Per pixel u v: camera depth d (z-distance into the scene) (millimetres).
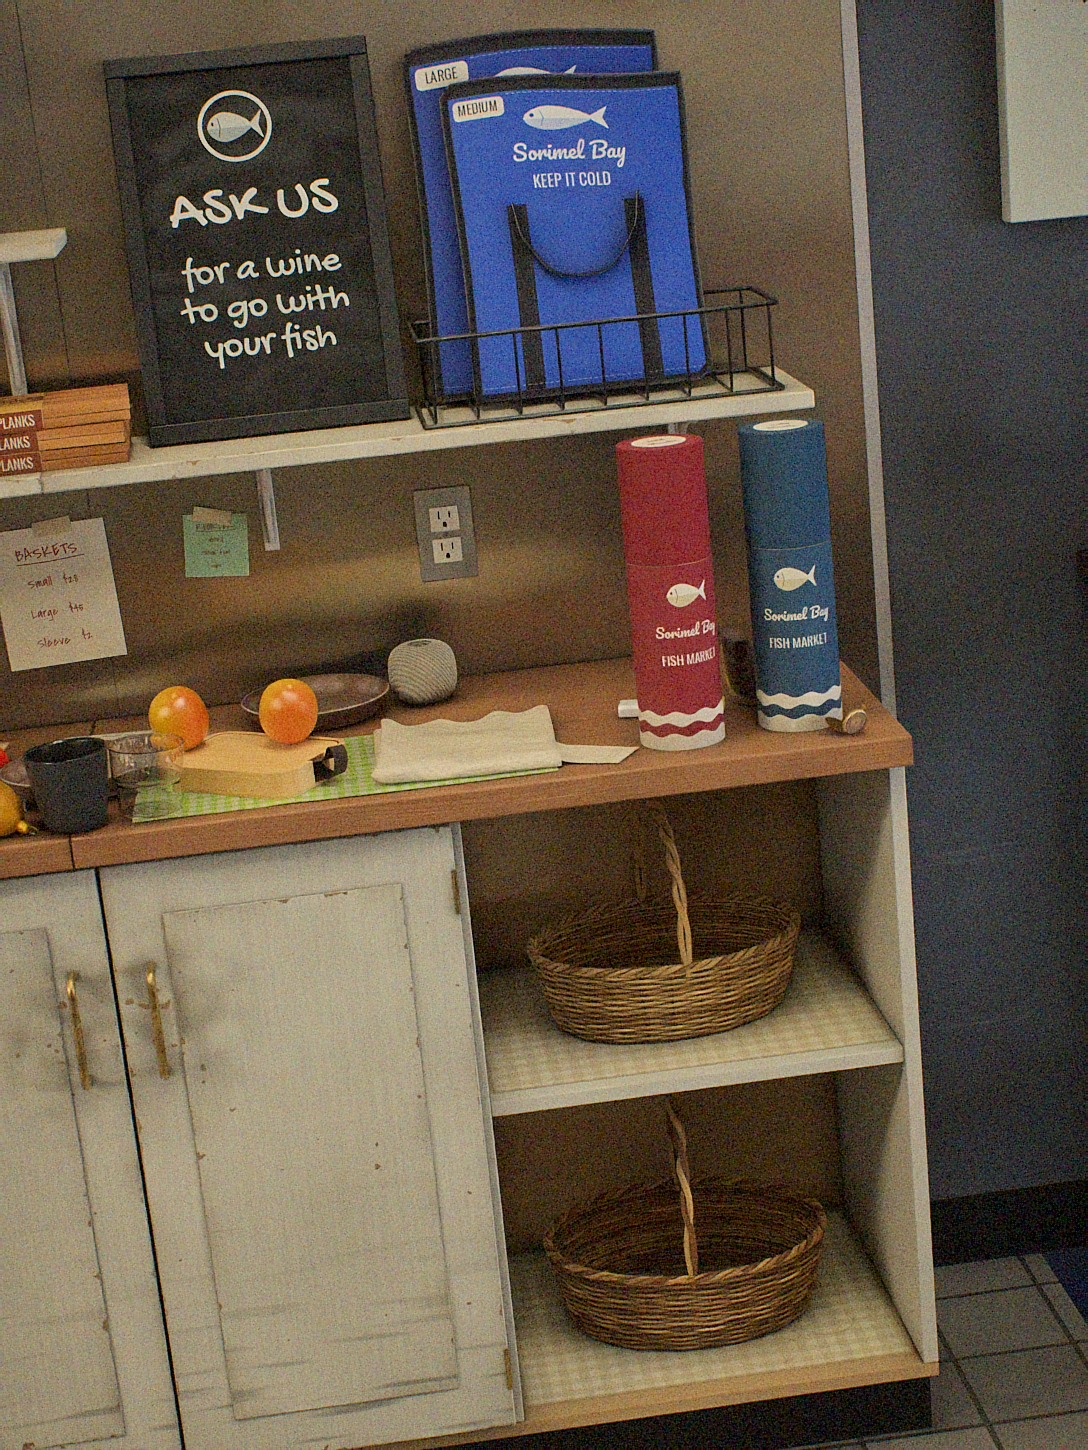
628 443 2737
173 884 2732
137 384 3034
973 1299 3378
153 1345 2873
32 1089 2772
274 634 3133
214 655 3132
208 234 2940
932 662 3241
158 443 2939
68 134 2950
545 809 2730
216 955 2755
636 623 2761
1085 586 3237
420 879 2762
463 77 2959
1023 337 3142
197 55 2926
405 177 3005
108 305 3006
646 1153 3360
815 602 2767
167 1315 2865
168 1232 2838
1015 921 3349
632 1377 3044
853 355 3122
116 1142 2803
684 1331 3072
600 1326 3159
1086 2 3007
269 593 3119
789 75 3024
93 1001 2757
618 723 2903
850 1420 3079
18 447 2848
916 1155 2939
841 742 2752
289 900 2748
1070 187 3063
